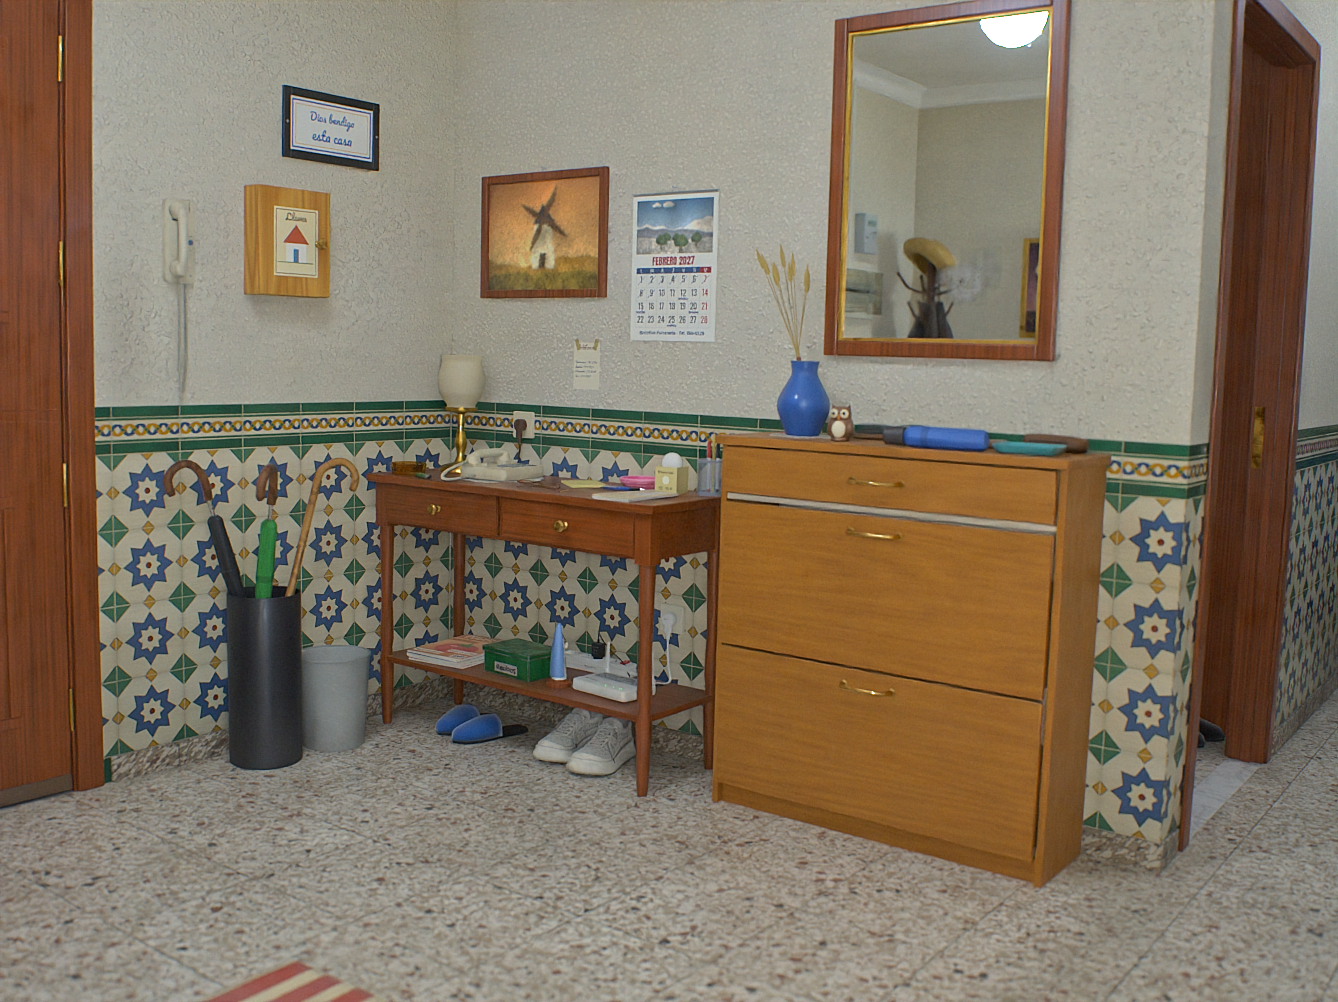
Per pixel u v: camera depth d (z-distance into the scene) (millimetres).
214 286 3536
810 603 3176
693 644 3757
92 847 2961
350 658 3901
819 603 3161
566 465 4001
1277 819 3354
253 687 3526
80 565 3275
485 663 3847
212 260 3524
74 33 3134
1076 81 2978
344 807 3289
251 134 3585
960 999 2370
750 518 3264
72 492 3242
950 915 2737
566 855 3020
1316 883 2930
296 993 2305
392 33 3948
